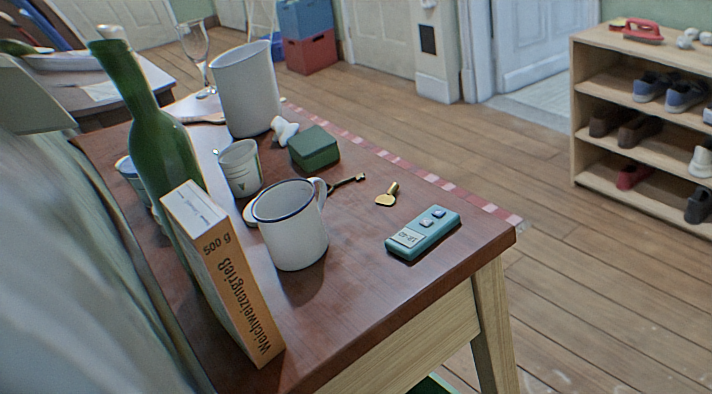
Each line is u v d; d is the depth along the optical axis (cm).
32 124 51.9
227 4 507.0
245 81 82.3
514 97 312.4
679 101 190.5
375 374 59.9
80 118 137.6
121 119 146.8
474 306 70.8
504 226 67.9
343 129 285.7
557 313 181.5
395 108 305.3
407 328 61.9
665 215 216.1
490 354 76.3
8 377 11.9
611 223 219.5
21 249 15.3
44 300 14.1
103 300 18.0
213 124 96.3
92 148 90.5
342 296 57.8
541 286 191.4
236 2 487.2
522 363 165.0
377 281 59.9
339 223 68.3
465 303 69.0
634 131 211.8
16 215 15.6
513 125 284.6
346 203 71.8
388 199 71.6
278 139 85.2
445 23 280.0
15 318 11.9
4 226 15.1
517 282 192.8
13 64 51.0
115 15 470.6
